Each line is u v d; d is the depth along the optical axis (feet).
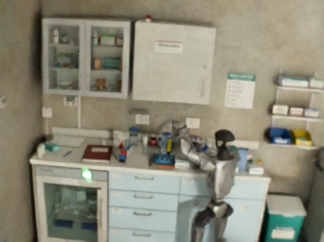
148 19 9.742
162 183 10.089
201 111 11.429
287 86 10.471
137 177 10.069
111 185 10.180
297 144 10.925
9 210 9.574
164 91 10.212
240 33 10.665
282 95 11.156
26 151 10.591
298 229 10.870
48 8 10.684
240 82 11.080
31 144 10.953
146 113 11.528
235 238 10.526
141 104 11.449
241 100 11.244
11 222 9.727
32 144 11.035
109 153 10.527
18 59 9.526
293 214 10.647
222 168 8.846
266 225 11.123
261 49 10.773
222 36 10.717
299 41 10.639
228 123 11.504
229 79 11.069
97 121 11.680
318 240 10.733
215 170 8.835
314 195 11.440
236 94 11.196
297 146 10.898
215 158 8.919
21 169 10.290
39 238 10.934
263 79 11.038
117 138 11.085
